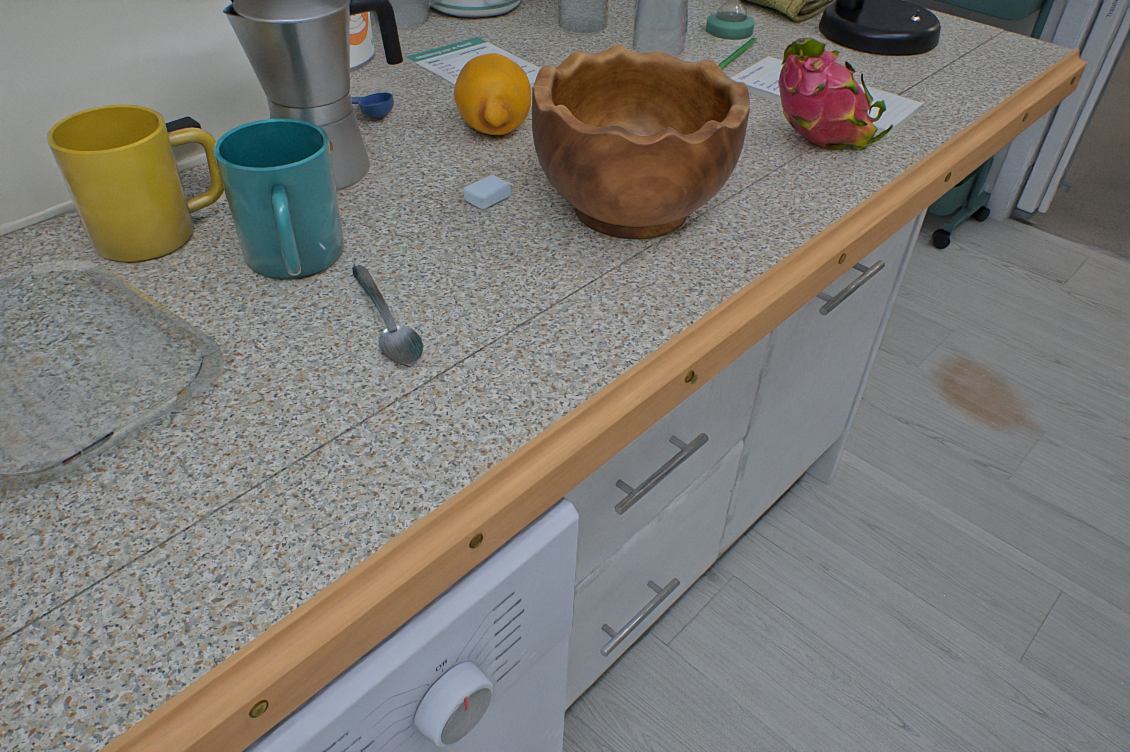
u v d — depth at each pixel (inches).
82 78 28.40
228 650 17.07
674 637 57.66
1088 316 85.74
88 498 19.83
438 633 20.49
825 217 30.04
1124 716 54.28
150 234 26.38
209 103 31.14
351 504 19.92
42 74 27.72
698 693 54.66
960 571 62.25
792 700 54.48
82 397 22.31
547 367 23.71
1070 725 53.73
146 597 17.93
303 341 24.24
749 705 54.15
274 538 19.14
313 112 28.69
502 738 27.24
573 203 27.71
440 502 20.04
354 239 28.19
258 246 25.59
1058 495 67.95
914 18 41.90
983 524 65.55
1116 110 122.65
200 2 30.92
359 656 18.96
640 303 26.02
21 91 27.33
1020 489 68.31
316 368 23.40
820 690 55.04
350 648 18.54
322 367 23.44
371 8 28.58
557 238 28.56
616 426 22.96
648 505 41.67
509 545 22.06
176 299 25.53
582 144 25.35
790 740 52.54
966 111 36.89
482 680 21.91
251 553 18.82
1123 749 52.67
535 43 41.32
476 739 25.69
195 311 25.13
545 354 24.12
